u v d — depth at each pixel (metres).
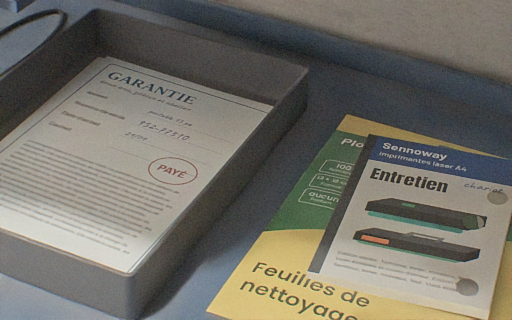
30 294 0.846
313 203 0.948
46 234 0.896
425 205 0.940
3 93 1.010
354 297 0.854
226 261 0.891
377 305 0.848
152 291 0.840
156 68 1.120
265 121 0.973
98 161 0.981
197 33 1.192
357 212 0.929
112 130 1.022
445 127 1.071
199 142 1.015
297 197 0.959
